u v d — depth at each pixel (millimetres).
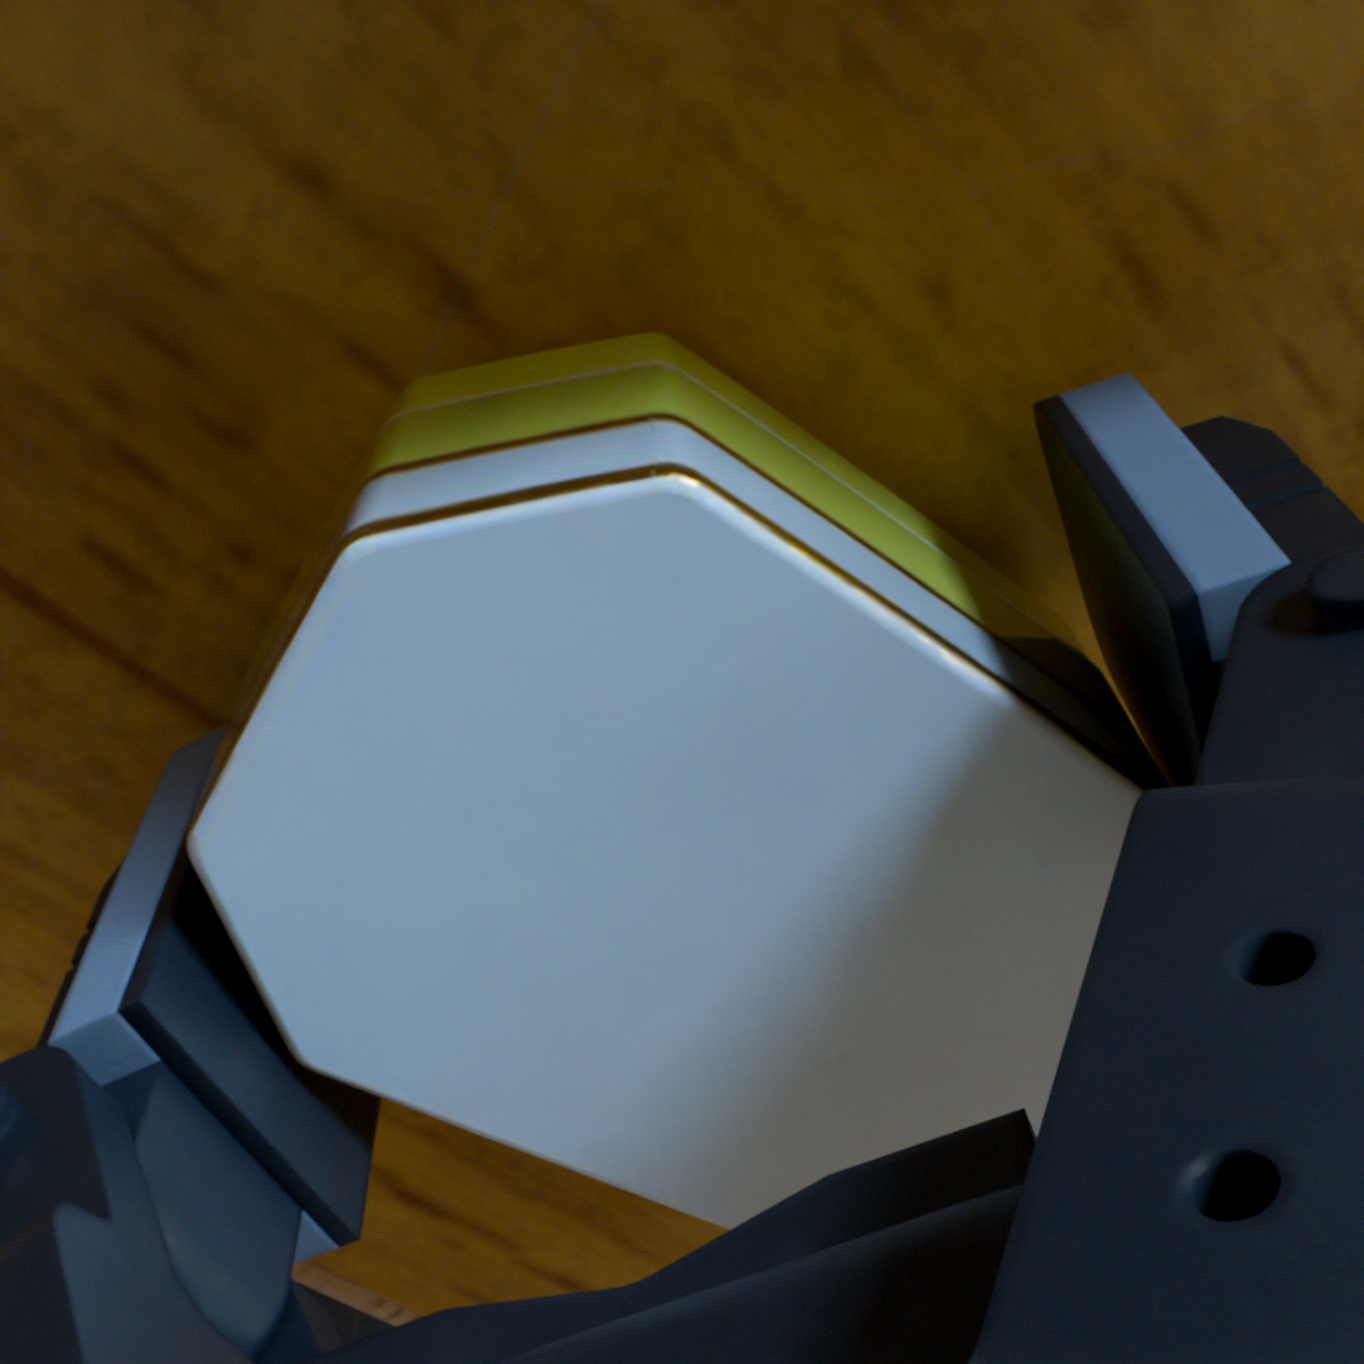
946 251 92
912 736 83
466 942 86
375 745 75
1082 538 96
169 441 88
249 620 98
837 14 79
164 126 73
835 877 89
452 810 79
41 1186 65
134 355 83
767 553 73
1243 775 59
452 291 86
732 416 84
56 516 89
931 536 99
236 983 86
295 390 88
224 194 78
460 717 75
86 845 107
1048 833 90
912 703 81
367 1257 147
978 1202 51
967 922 94
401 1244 147
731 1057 97
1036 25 82
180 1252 77
